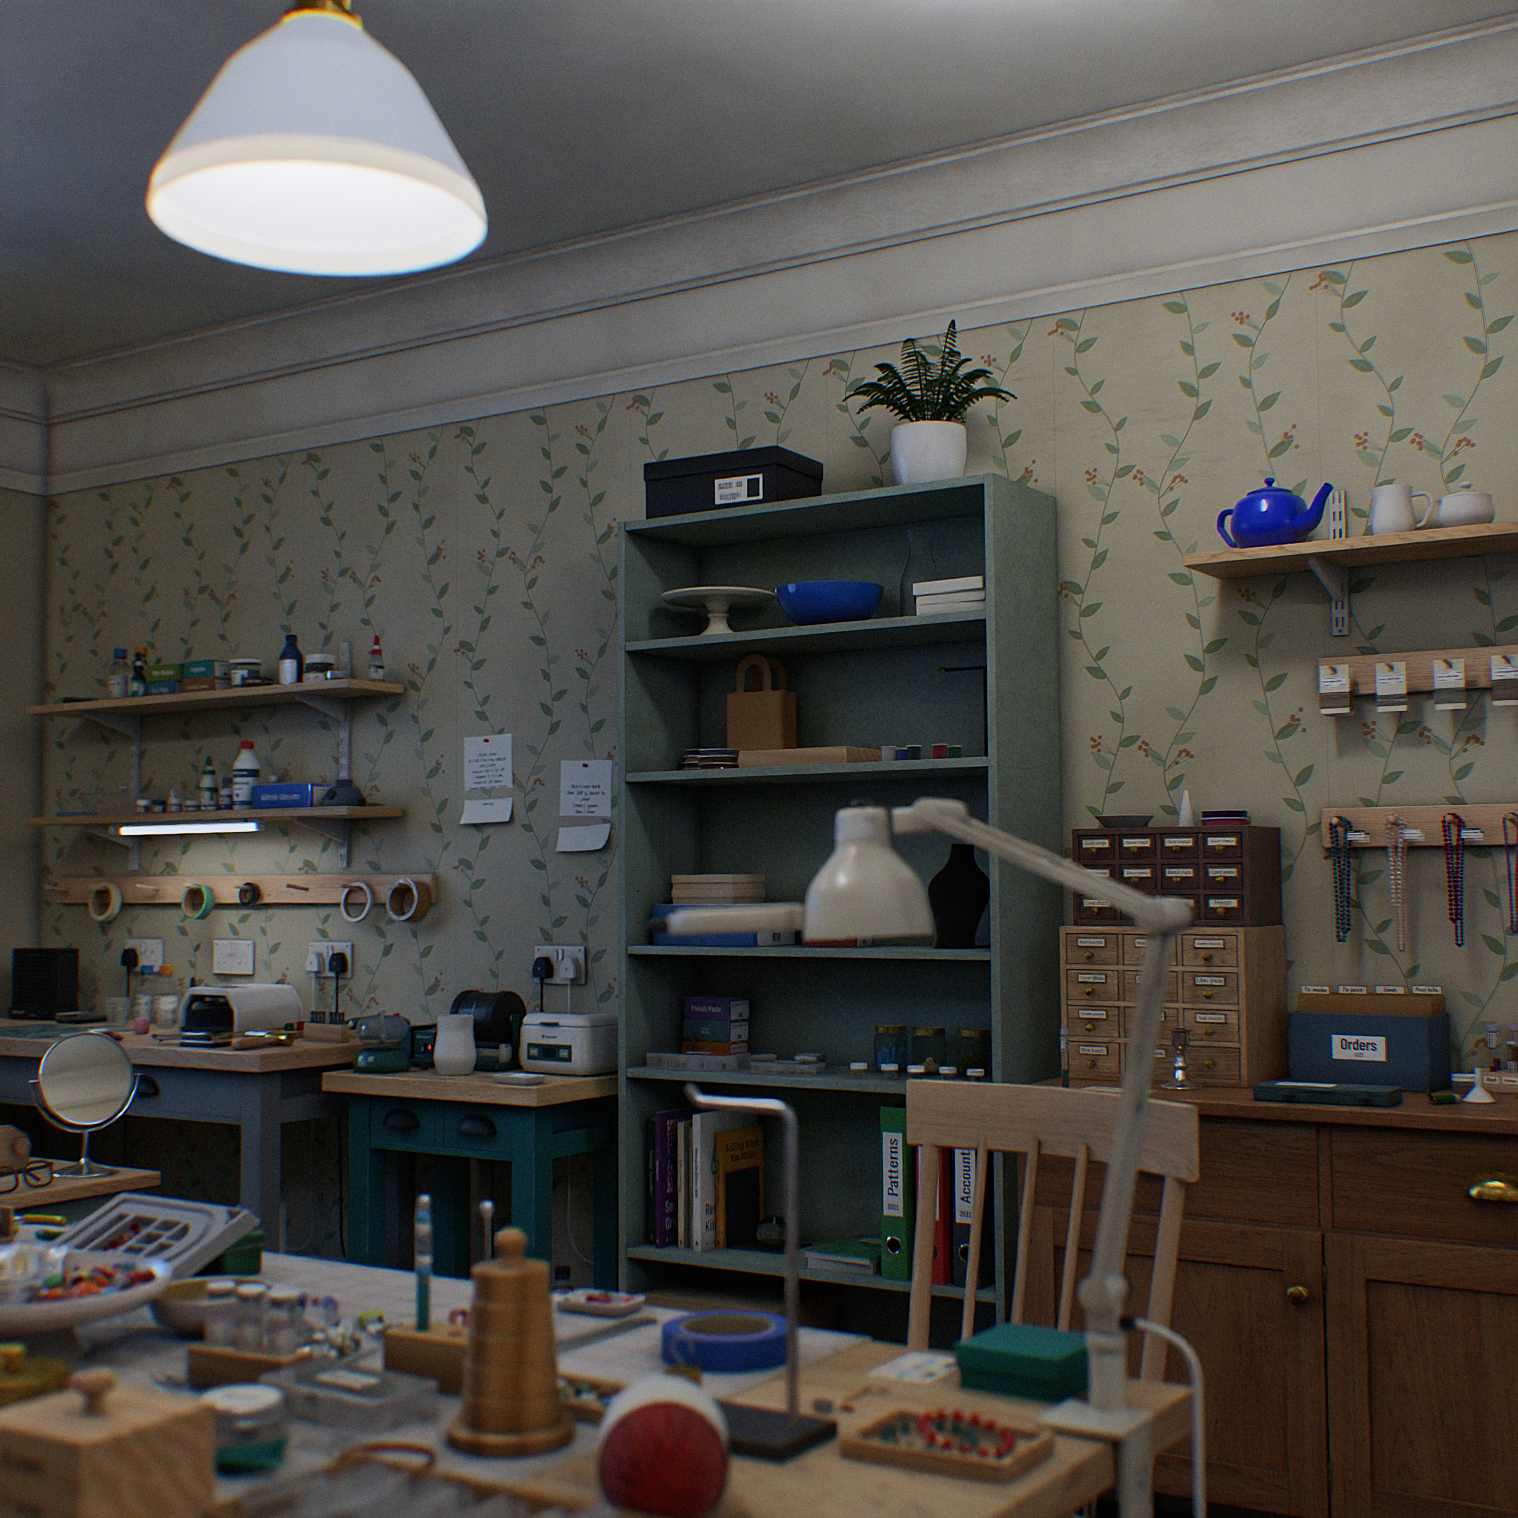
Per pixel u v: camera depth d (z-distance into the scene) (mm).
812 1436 1370
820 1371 1587
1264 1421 3027
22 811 5384
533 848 4447
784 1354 1605
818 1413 1461
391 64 1432
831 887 1513
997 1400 1494
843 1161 3926
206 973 5030
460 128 3682
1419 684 3353
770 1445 1340
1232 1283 3066
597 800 4351
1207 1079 3309
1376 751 3405
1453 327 3369
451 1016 4144
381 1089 4061
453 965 4563
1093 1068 3426
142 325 4961
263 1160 4103
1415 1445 2900
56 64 3385
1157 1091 3223
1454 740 3333
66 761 5387
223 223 1535
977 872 3667
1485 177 3353
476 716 4563
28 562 5434
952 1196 3544
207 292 4689
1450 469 3360
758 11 3196
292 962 4859
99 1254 1765
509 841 4488
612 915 4313
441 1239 4357
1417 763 3365
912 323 3949
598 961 4328
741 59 3382
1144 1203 3166
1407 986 3355
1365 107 3445
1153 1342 2053
